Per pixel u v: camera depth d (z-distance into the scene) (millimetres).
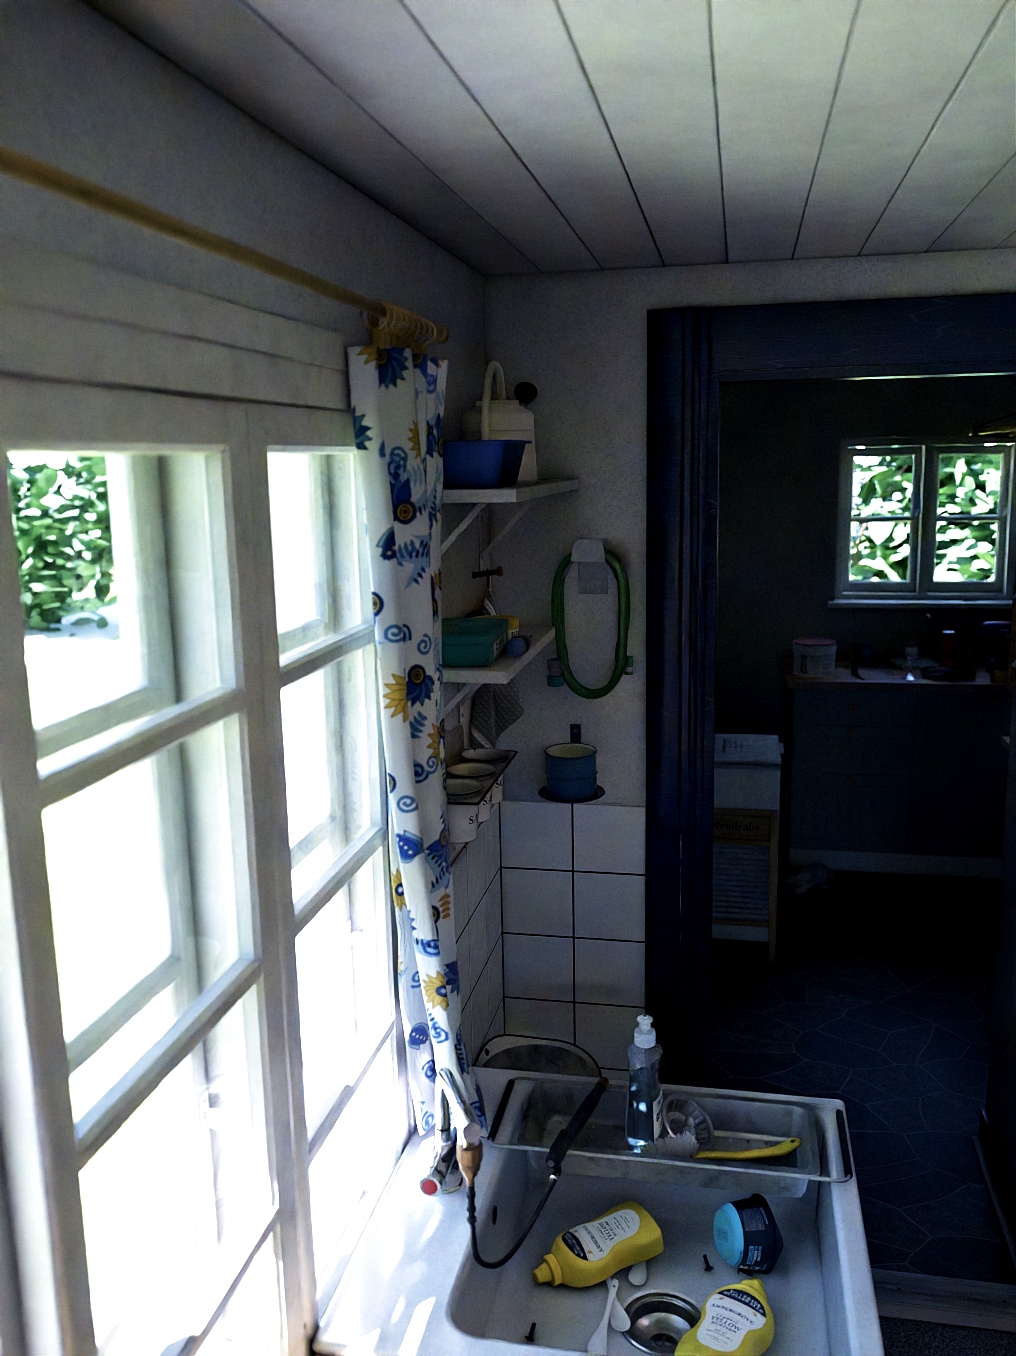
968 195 1617
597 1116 1791
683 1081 2466
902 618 5243
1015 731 2787
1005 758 4754
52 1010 796
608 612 2326
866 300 2099
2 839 742
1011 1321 2408
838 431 5146
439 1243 1455
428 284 1856
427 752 1482
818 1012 3774
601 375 2240
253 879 1134
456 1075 1571
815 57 1038
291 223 1291
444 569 1989
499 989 2485
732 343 2160
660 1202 1785
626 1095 1781
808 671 4916
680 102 1162
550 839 2436
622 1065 2501
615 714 2363
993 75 1098
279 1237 1210
